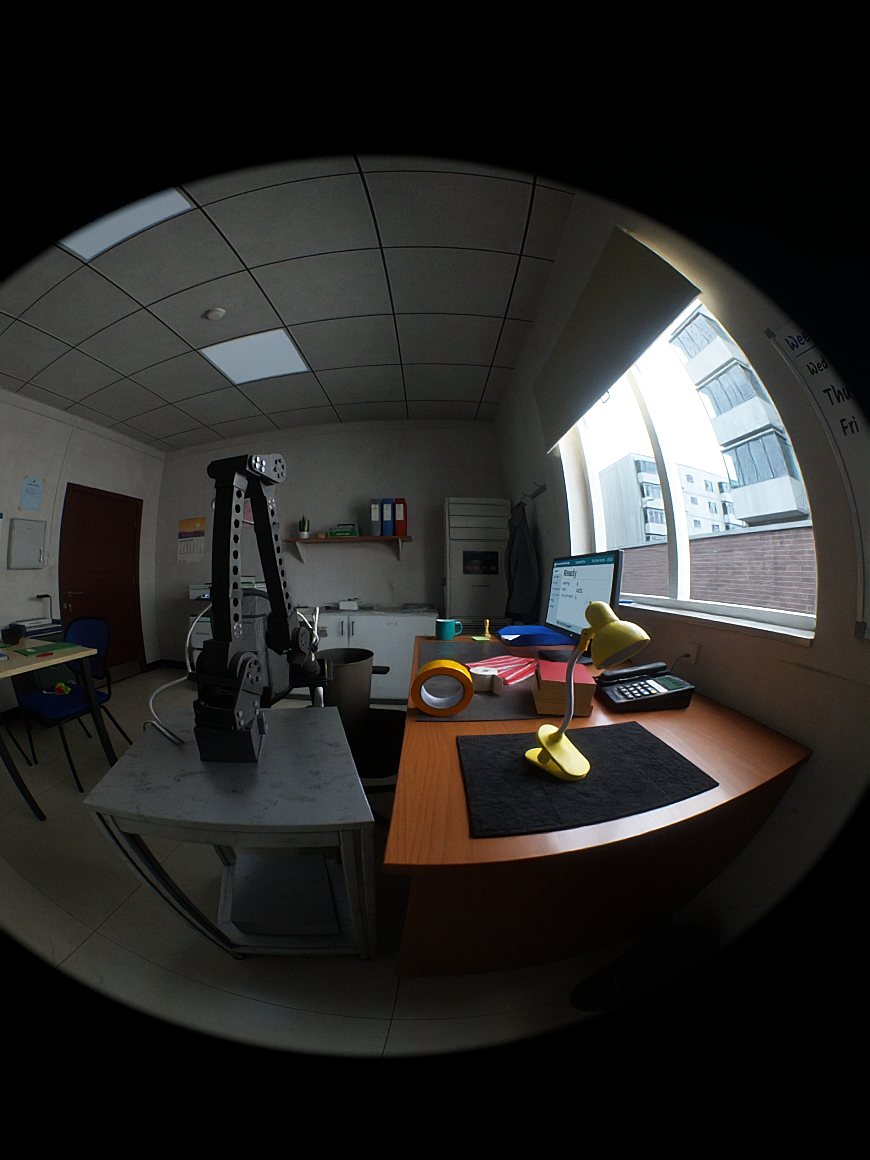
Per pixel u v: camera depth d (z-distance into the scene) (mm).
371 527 2708
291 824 311
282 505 3046
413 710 678
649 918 228
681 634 699
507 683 812
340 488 2971
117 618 2721
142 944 260
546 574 1876
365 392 2282
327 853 908
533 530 2070
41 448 1505
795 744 207
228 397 2152
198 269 618
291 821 317
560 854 222
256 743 478
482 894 247
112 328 860
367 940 377
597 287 453
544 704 594
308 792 385
